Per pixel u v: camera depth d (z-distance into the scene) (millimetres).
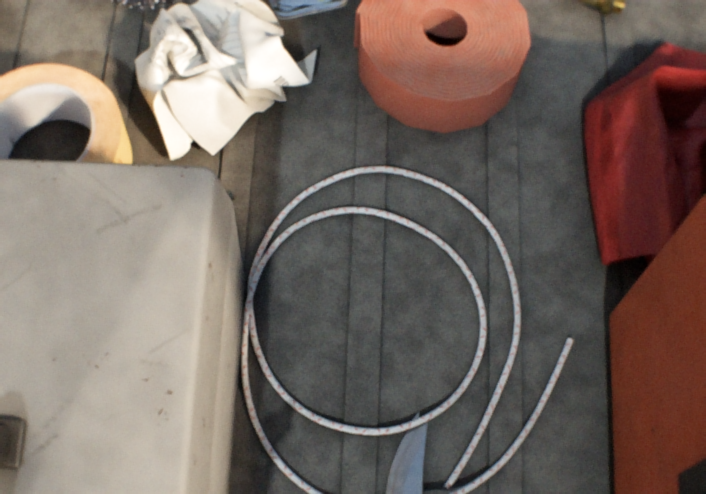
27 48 815
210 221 565
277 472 701
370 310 739
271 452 701
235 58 769
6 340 537
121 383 530
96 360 534
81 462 515
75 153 782
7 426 515
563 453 708
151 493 511
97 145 725
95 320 541
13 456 511
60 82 743
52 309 543
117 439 520
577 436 712
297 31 822
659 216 704
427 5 775
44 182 569
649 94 709
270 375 719
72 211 563
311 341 733
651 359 613
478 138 791
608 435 712
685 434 544
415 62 757
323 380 723
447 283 750
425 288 748
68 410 525
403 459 698
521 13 774
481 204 772
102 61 811
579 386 724
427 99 750
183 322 542
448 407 718
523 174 781
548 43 822
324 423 708
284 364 727
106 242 557
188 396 529
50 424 522
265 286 747
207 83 785
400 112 781
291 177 777
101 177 570
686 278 557
